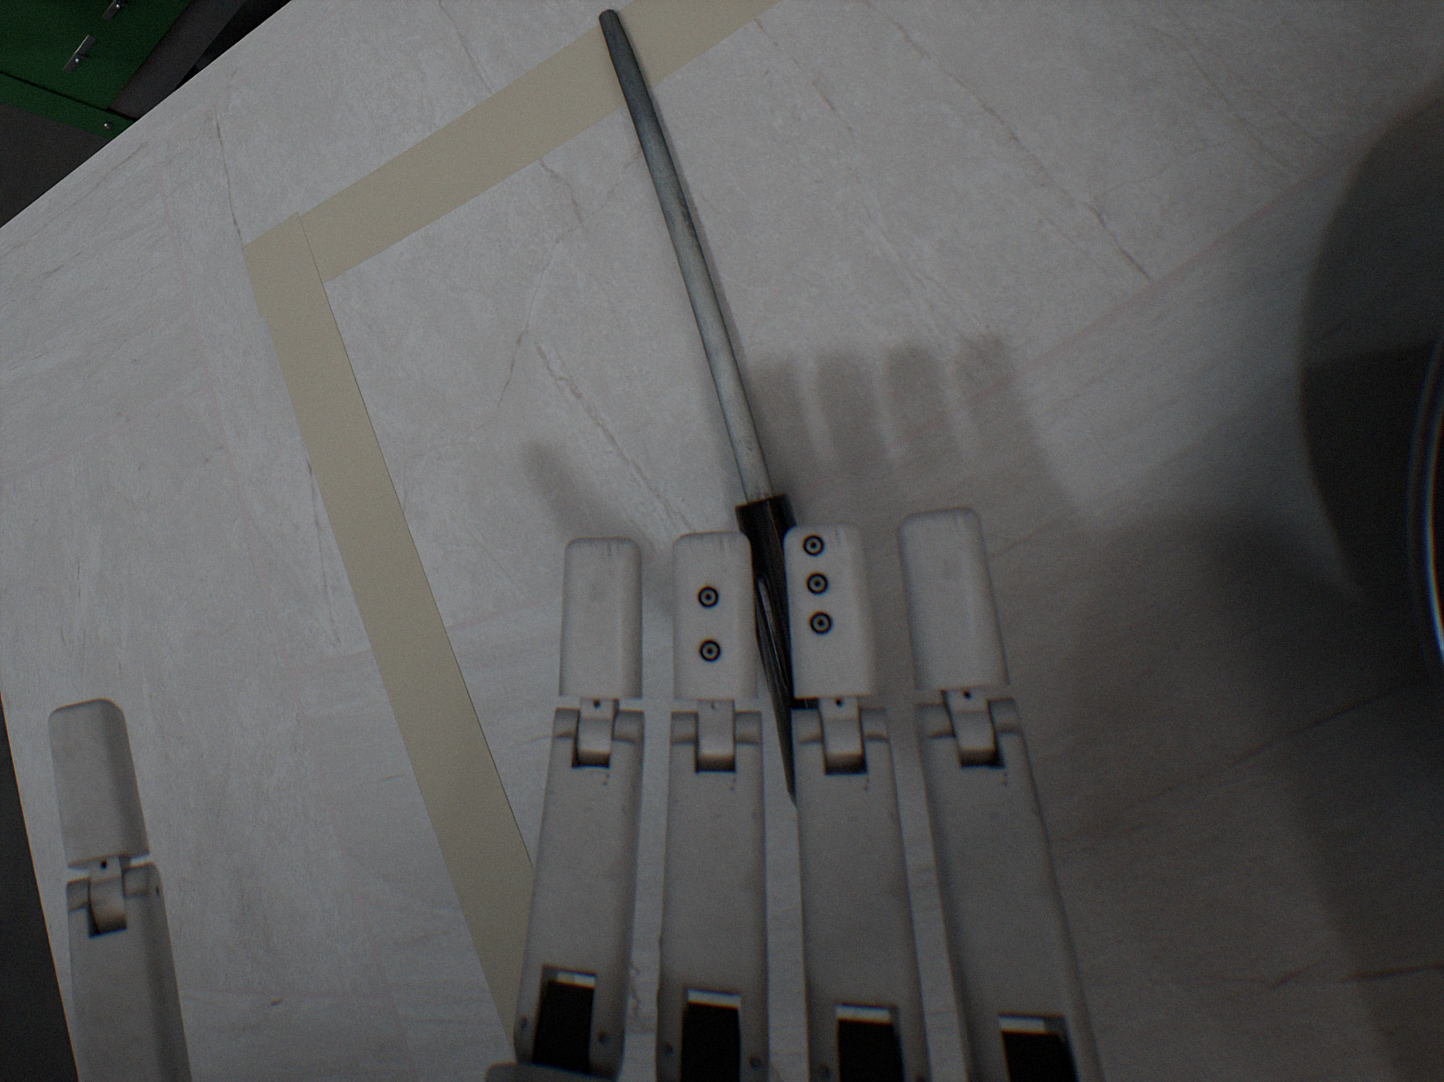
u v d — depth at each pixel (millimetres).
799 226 225
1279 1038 81
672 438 225
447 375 278
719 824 91
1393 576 103
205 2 1033
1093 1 190
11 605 360
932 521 108
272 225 350
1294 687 107
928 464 179
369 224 321
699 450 219
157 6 990
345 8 368
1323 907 87
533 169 288
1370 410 117
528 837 195
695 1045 68
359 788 231
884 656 165
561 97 291
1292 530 119
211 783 262
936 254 198
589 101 284
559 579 227
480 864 198
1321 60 146
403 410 283
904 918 70
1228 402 138
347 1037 190
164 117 415
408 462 274
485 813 205
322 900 219
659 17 278
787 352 214
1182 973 96
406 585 255
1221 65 162
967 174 199
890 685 161
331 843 227
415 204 312
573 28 298
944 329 189
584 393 247
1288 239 140
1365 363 121
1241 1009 87
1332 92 142
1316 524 117
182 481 328
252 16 1398
